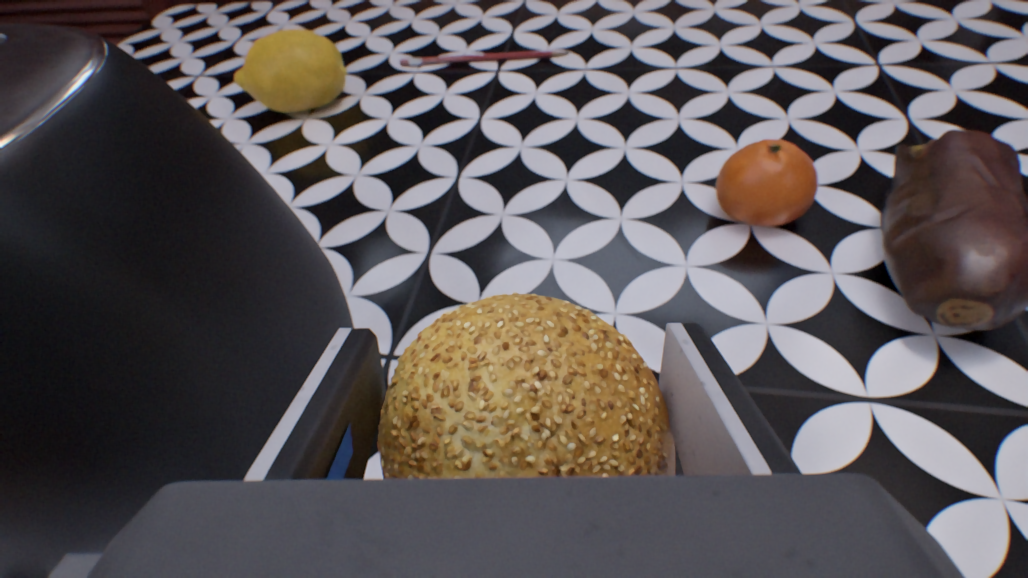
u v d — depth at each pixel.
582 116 0.485
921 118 0.432
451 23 0.648
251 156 0.497
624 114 0.480
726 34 0.559
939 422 0.268
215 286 0.198
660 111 0.477
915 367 0.289
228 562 0.062
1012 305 0.263
